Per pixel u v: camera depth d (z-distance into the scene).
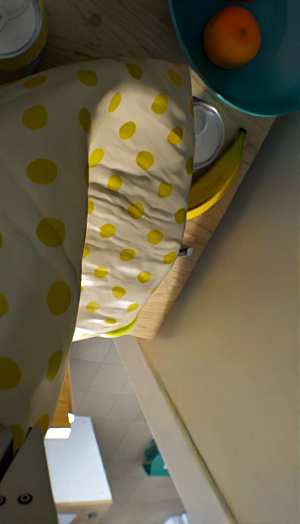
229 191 0.429
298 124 0.409
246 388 0.358
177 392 0.456
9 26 0.184
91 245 0.244
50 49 0.289
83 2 0.280
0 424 0.150
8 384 0.107
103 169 0.212
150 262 0.260
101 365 1.467
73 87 0.144
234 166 0.376
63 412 0.394
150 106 0.191
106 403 1.589
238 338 0.392
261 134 0.410
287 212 0.385
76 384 1.463
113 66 0.164
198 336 0.455
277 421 0.311
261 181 0.440
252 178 0.458
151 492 2.181
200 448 0.385
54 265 0.126
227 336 0.408
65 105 0.140
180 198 0.238
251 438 0.330
